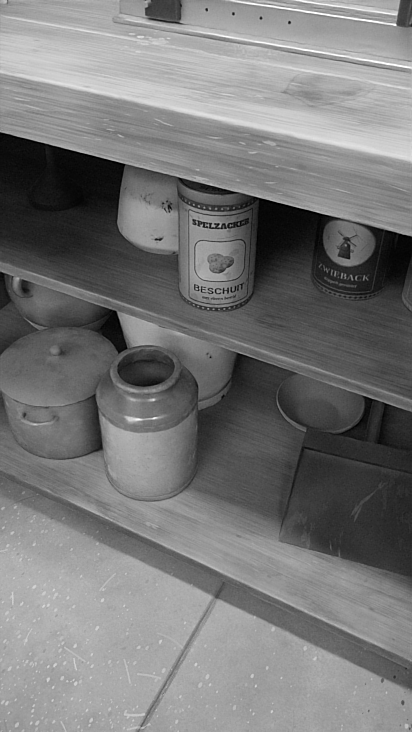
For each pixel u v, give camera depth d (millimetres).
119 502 1187
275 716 1041
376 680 1085
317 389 1385
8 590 1193
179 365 1099
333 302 1019
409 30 615
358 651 1121
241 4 671
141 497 1181
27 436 1230
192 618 1160
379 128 522
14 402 1182
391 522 1161
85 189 1279
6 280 1368
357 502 1192
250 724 1032
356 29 635
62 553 1251
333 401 1370
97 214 1208
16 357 1235
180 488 1195
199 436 1308
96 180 1308
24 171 1332
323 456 1268
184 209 913
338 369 904
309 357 922
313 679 1085
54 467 1244
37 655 1107
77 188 1236
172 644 1124
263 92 577
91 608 1170
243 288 985
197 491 1208
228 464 1256
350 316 993
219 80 598
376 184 505
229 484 1221
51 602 1178
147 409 1067
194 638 1140
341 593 1062
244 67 625
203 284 967
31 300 1330
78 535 1281
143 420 1064
